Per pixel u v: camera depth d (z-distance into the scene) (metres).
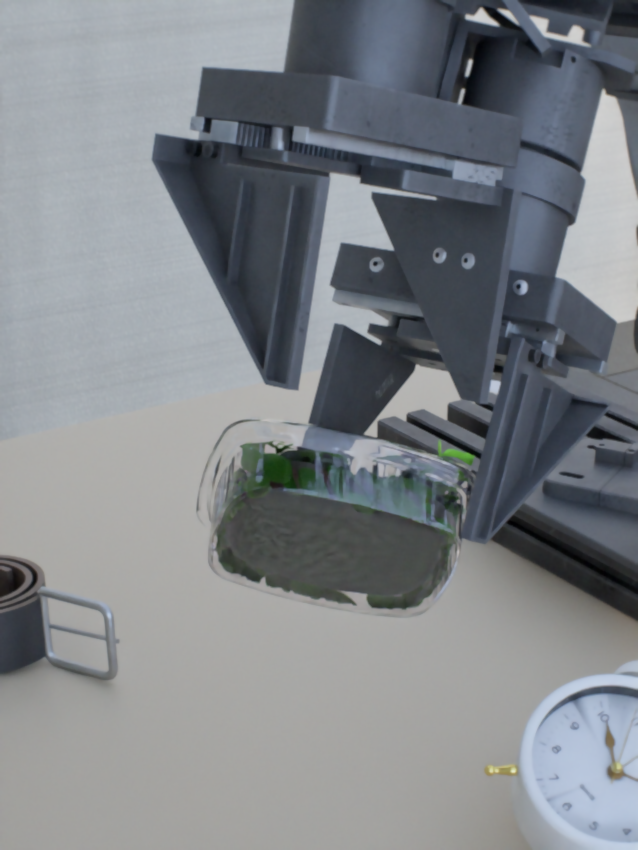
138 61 3.429
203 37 3.486
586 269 4.191
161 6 3.419
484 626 1.083
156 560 1.160
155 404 3.682
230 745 0.961
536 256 0.769
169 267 3.601
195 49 3.485
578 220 4.132
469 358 0.715
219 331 3.710
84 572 1.143
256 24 3.538
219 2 3.481
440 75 0.776
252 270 0.662
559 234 0.779
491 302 0.708
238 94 0.670
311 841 0.883
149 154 3.501
